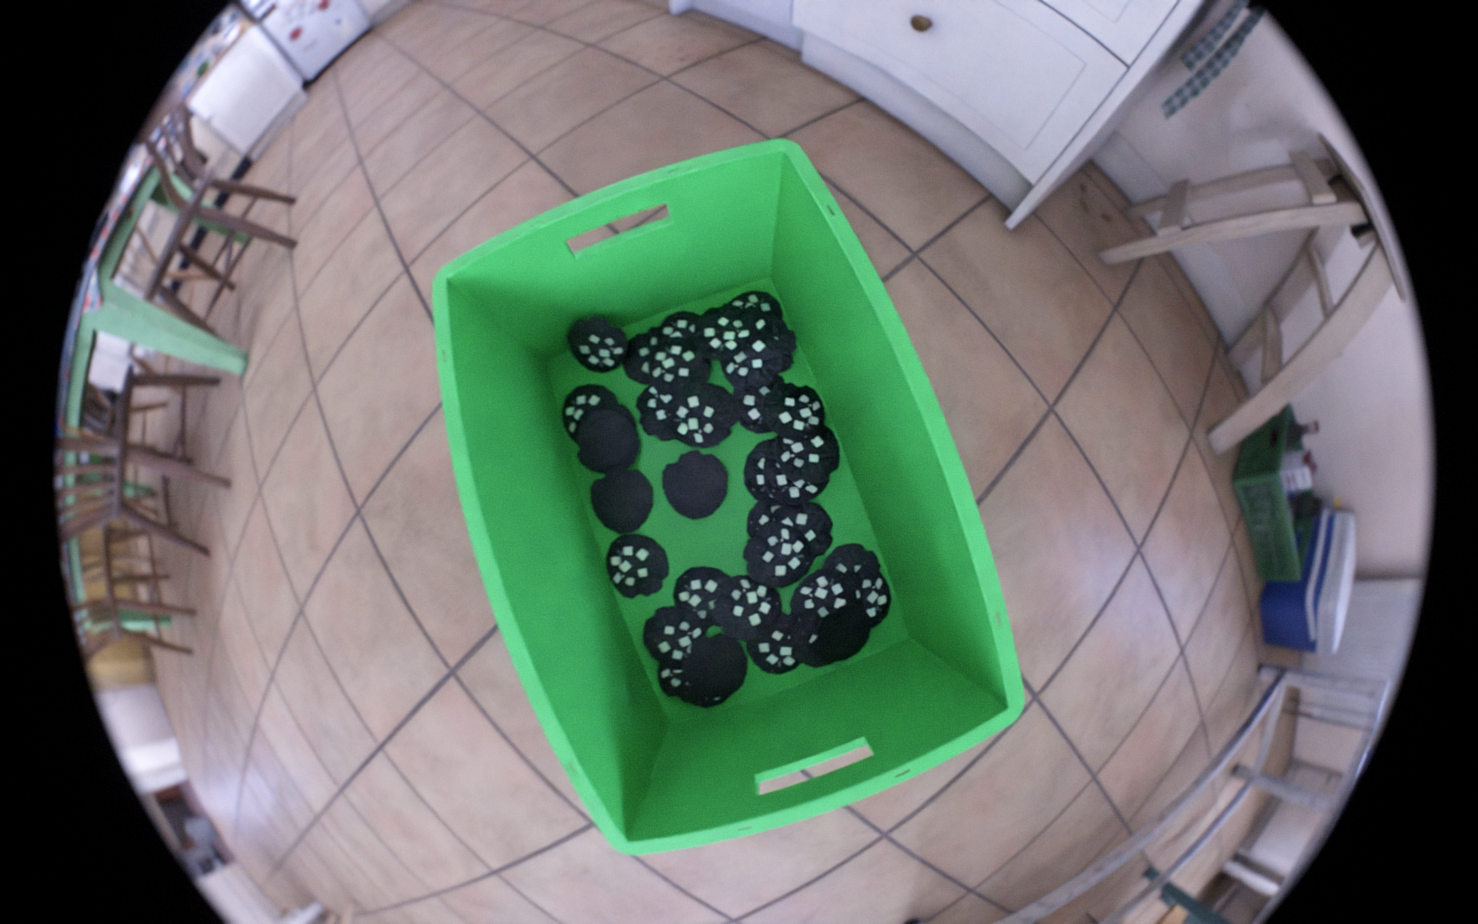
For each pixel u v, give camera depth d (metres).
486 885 0.478
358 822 0.477
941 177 0.646
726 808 0.301
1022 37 0.297
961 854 0.500
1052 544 0.569
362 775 0.501
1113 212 0.656
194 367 0.622
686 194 0.372
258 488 0.572
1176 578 0.557
